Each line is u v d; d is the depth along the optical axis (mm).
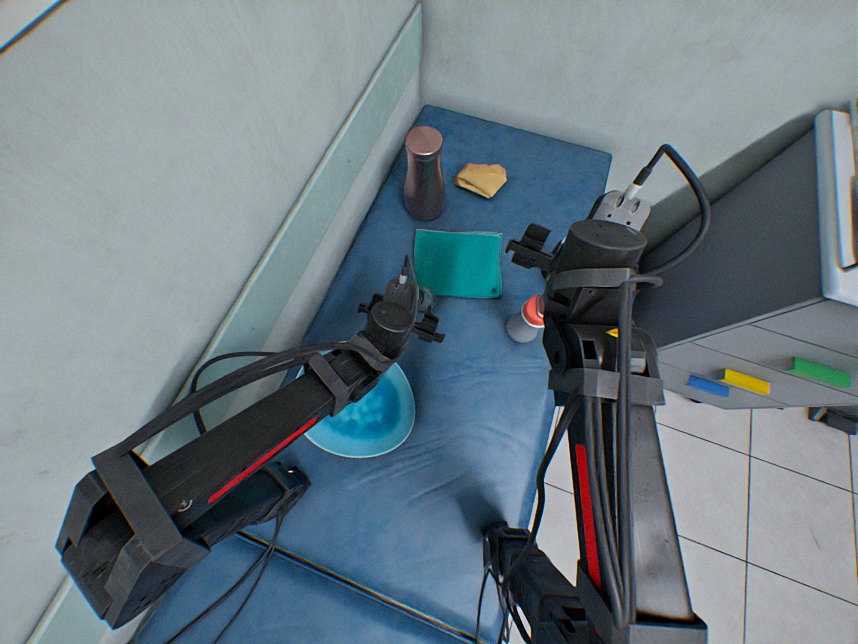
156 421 226
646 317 1057
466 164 866
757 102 698
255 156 443
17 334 266
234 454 276
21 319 265
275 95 440
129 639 529
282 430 310
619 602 175
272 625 521
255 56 391
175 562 240
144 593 236
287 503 492
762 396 994
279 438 306
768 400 1003
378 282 749
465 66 843
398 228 798
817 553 1166
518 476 615
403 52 736
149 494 224
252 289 510
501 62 804
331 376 372
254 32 379
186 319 424
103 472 220
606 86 771
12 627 342
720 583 1136
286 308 649
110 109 275
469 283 741
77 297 298
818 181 604
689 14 613
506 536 460
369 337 421
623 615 175
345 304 730
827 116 637
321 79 519
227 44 353
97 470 220
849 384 720
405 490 609
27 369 280
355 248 783
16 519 311
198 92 340
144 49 284
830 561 1158
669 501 205
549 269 367
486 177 815
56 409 312
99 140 275
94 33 250
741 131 758
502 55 789
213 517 329
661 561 193
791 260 628
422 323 536
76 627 405
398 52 713
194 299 425
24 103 228
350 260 770
